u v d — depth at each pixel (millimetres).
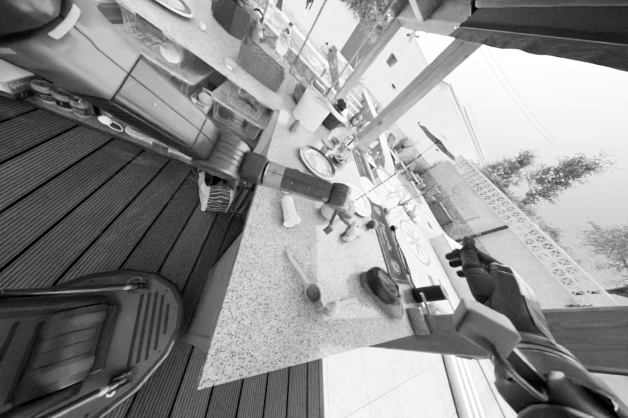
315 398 1087
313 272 522
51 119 951
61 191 838
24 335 493
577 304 4872
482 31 973
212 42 867
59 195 826
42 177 821
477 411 2035
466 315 104
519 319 151
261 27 1256
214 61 784
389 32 2190
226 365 292
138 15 693
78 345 487
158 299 704
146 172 1125
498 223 6848
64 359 460
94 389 519
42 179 817
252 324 348
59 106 949
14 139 826
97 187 930
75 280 598
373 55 2376
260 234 470
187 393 770
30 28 114
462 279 4245
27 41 119
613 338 408
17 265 663
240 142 340
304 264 516
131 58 169
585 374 110
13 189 748
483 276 194
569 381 108
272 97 1001
